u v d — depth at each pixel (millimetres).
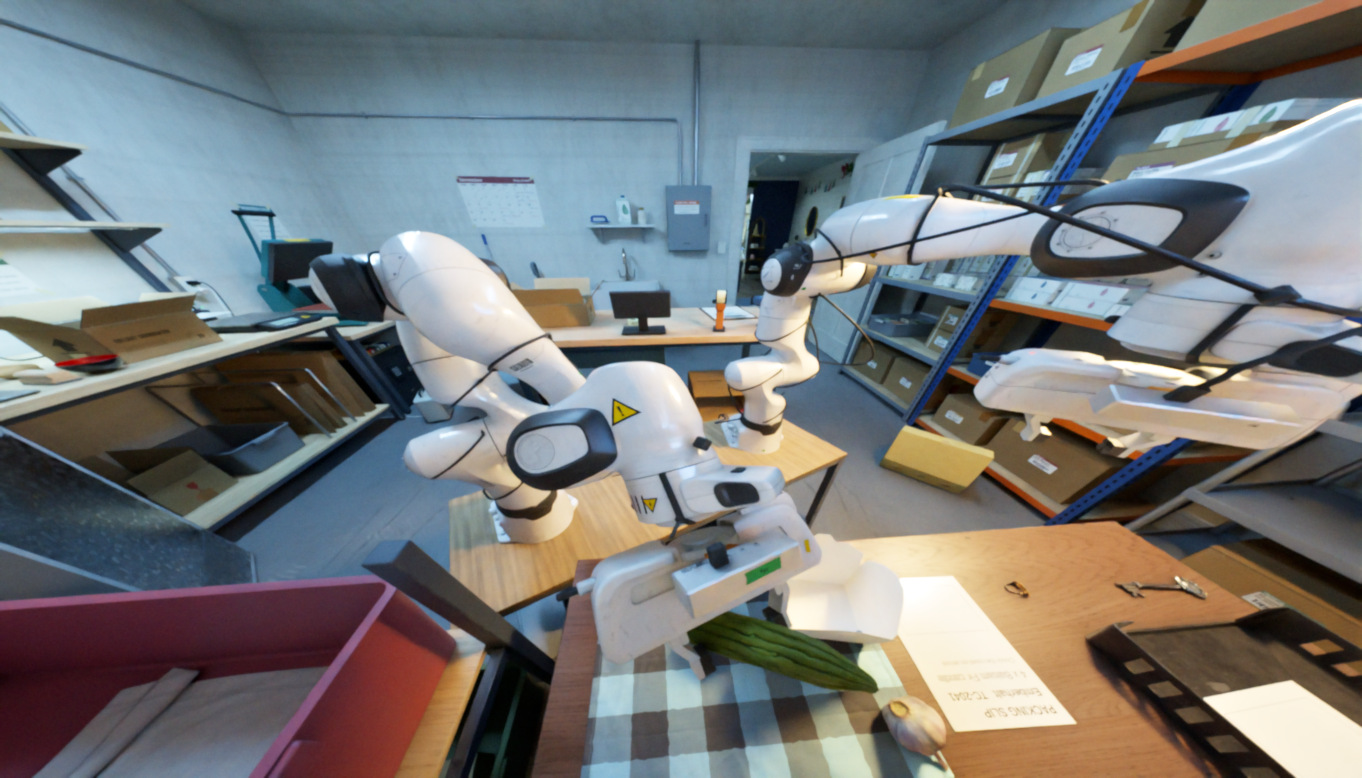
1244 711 373
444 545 1314
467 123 2322
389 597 364
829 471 1055
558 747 354
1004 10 1798
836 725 368
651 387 269
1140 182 243
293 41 2017
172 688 436
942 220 404
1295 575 896
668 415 264
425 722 419
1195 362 244
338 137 2319
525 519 675
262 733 405
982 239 412
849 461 1773
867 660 423
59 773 369
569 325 1466
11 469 751
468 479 553
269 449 1531
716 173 2629
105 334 1080
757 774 335
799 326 735
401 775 378
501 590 622
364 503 1523
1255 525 862
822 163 5965
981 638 445
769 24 1956
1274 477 1099
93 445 1378
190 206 1723
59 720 419
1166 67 974
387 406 2082
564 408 287
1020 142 1465
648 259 3025
